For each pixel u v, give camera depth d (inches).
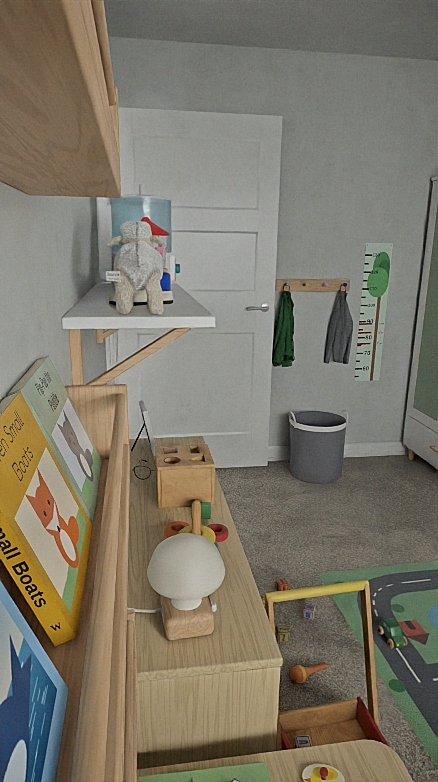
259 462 127.38
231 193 110.05
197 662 36.10
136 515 55.71
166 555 37.00
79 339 36.13
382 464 130.87
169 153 106.18
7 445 15.04
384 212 120.06
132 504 58.08
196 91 107.55
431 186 120.08
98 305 39.14
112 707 11.36
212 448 124.55
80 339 36.20
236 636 38.56
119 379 116.72
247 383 121.87
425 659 68.33
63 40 5.62
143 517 55.32
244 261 114.24
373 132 114.97
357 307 125.19
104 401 25.82
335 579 84.62
